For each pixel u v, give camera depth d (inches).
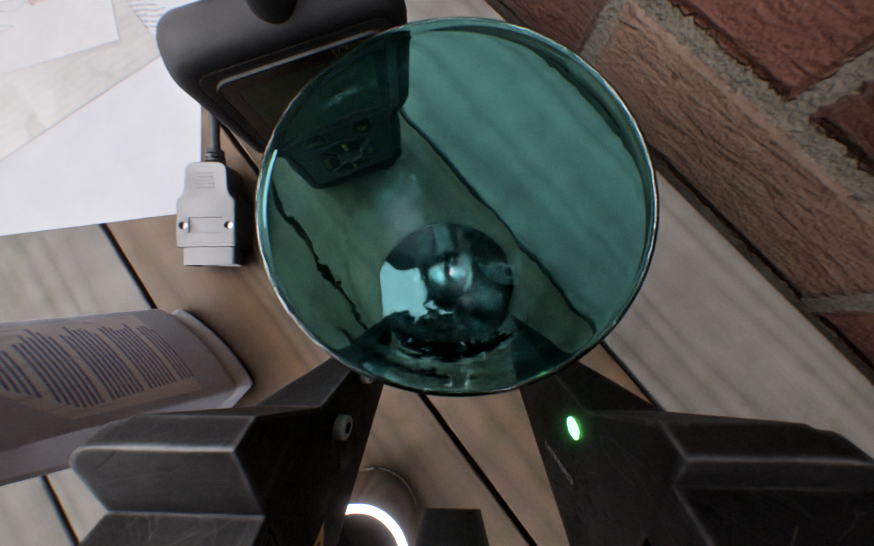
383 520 5.83
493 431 7.48
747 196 7.59
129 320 6.47
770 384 7.41
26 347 4.68
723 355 7.56
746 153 7.03
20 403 4.10
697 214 8.15
